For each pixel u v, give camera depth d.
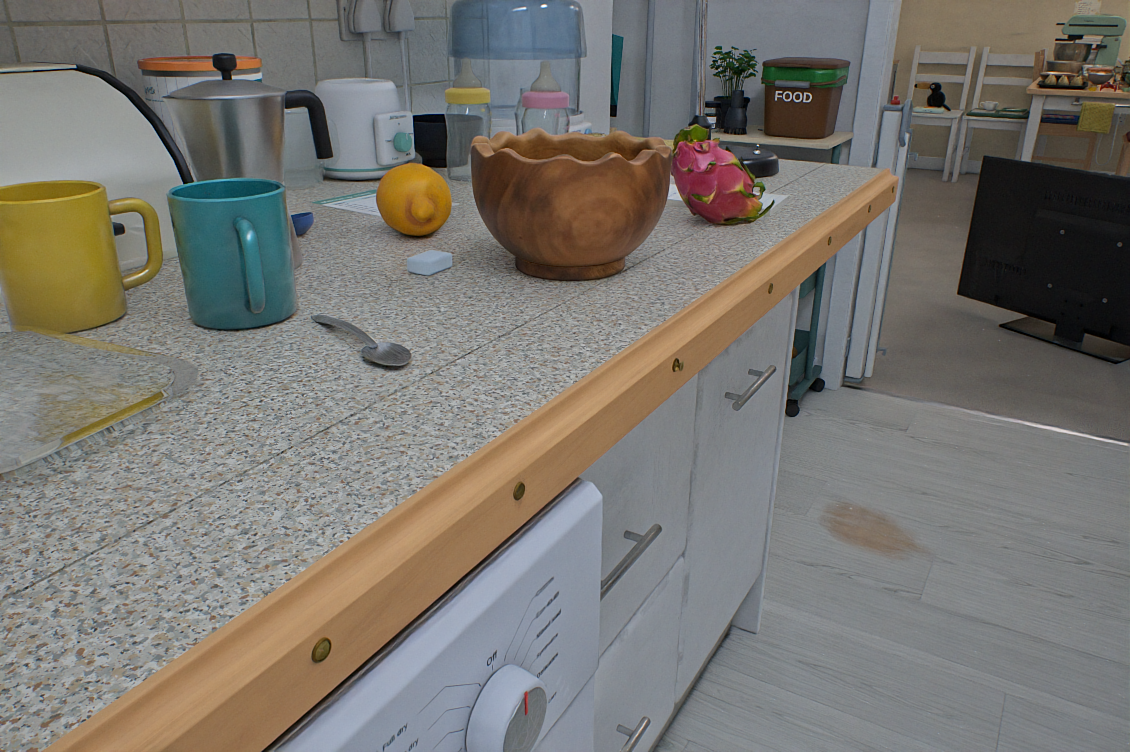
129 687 0.302
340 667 0.366
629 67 2.755
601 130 2.225
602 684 1.008
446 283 0.743
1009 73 6.072
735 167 0.921
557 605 0.524
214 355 0.588
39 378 0.550
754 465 1.406
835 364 2.723
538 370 0.568
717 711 1.496
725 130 2.413
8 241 0.591
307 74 1.221
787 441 2.429
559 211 0.690
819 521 2.051
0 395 0.526
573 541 0.526
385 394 0.531
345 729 0.369
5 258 0.598
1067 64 4.940
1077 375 2.879
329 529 0.394
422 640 0.415
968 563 1.900
